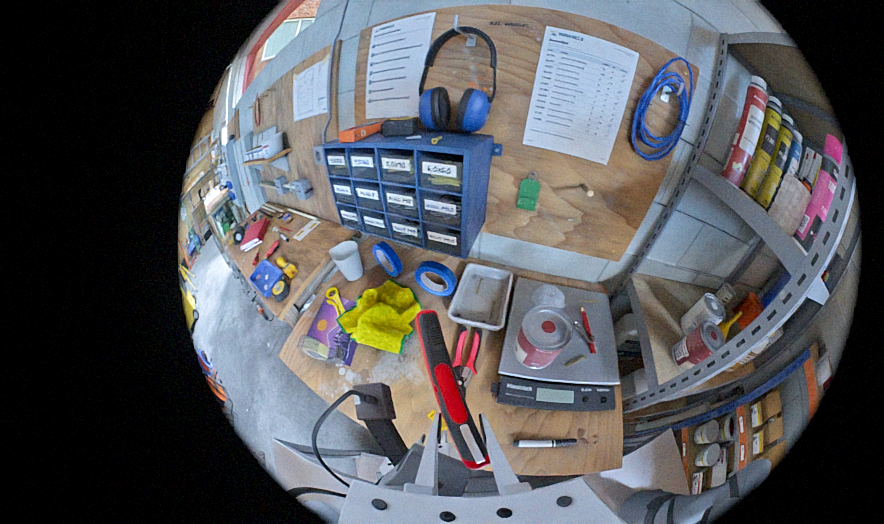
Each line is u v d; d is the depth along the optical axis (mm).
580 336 495
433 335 149
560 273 727
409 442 250
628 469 274
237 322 504
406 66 346
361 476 319
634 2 192
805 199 120
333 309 429
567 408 351
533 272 711
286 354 261
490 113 423
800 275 93
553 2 240
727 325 414
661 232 559
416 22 265
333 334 376
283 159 500
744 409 278
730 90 248
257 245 451
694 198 475
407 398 329
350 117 445
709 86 272
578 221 570
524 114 417
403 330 440
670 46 246
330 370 303
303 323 355
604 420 349
